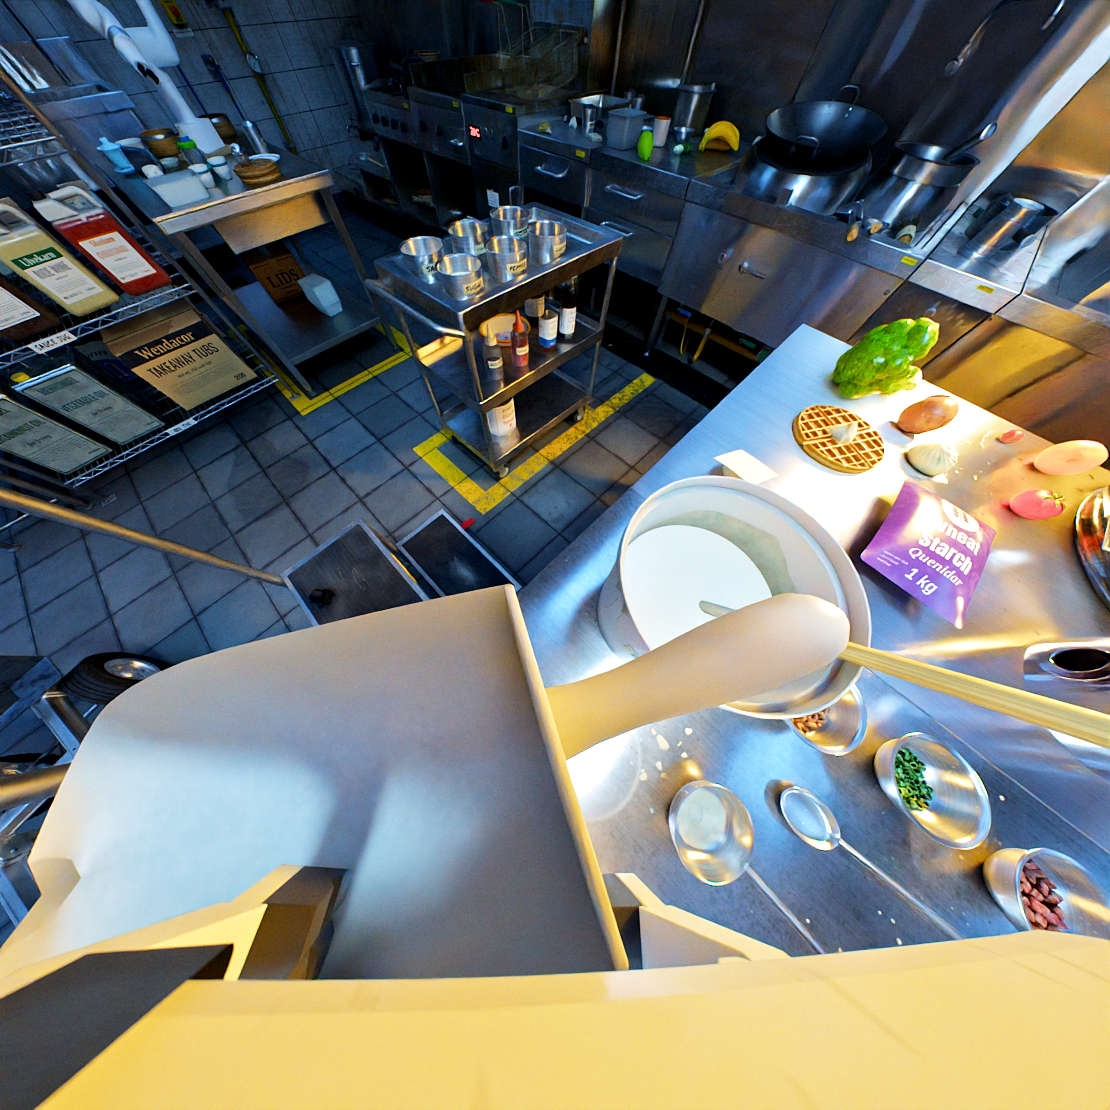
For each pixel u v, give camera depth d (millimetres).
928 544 378
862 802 306
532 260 859
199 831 69
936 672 154
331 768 77
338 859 65
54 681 797
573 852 60
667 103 1471
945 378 1013
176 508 1368
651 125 1341
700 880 255
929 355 1005
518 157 1499
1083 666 366
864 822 299
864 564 425
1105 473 509
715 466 497
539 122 1455
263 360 1468
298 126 2402
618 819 301
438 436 1563
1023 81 891
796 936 263
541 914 51
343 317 1665
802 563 255
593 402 1683
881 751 307
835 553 231
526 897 54
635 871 283
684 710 65
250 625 1145
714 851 283
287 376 1770
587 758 324
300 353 1523
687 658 67
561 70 1498
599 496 1414
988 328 881
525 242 773
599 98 1525
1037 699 127
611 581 284
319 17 2123
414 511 1370
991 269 851
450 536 1013
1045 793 308
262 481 1437
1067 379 837
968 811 276
